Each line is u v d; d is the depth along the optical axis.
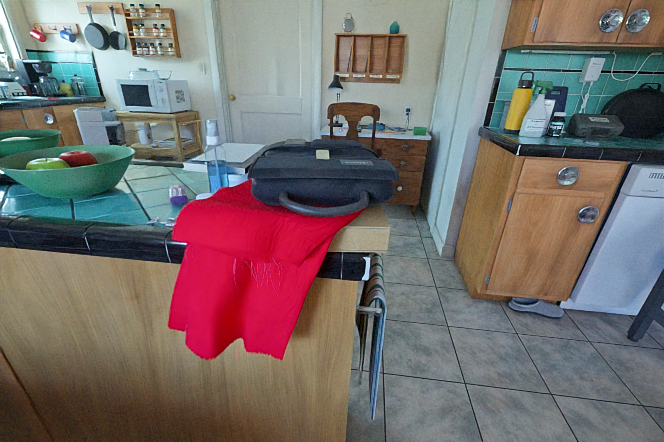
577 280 1.665
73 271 0.585
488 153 1.780
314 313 0.555
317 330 0.571
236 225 0.439
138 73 3.194
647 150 1.334
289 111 3.244
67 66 3.247
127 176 0.819
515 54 1.719
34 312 0.648
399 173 2.800
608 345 1.555
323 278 0.520
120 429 0.796
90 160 0.714
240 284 0.476
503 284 1.708
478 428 1.167
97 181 0.647
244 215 0.449
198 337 0.482
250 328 0.509
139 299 0.594
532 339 1.577
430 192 2.853
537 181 1.458
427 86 2.912
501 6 1.646
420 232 2.655
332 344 0.580
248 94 3.236
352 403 1.241
